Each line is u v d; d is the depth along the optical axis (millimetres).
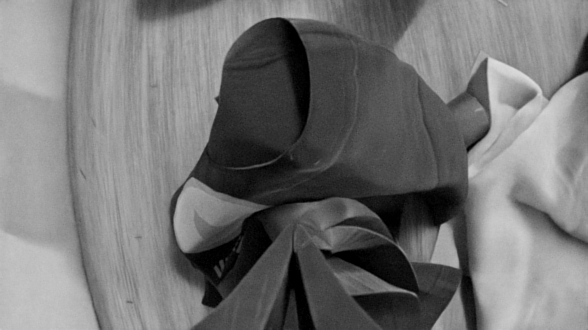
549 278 219
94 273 262
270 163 135
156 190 253
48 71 237
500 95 211
